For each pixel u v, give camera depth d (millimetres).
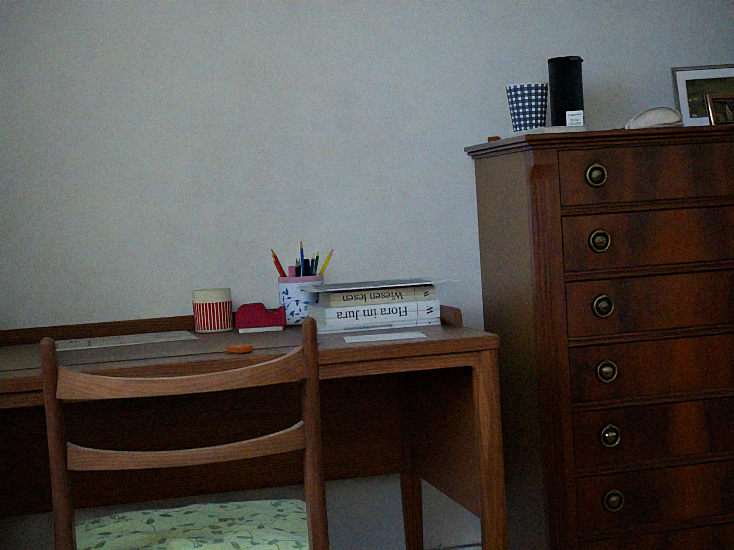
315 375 1872
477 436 2300
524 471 2762
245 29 2866
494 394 2285
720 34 3139
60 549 1831
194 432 2739
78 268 2797
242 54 2866
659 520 2665
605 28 3068
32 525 2793
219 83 2856
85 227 2798
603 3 3065
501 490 2295
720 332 2683
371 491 2970
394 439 2844
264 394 2772
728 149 2674
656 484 2661
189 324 2763
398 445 2846
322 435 2805
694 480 2681
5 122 2751
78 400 2119
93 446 2690
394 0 2944
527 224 2636
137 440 2711
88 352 2406
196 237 2855
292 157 2900
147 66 2818
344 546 2959
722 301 2683
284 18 2885
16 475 2655
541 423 2640
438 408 2606
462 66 2987
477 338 2271
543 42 3032
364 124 2937
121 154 2811
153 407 2717
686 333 2665
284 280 2725
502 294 2819
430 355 2260
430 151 2976
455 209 2995
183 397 2731
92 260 2804
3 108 2749
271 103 2885
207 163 2856
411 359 2252
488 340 2276
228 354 2234
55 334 2697
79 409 2681
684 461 2675
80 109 2787
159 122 2828
